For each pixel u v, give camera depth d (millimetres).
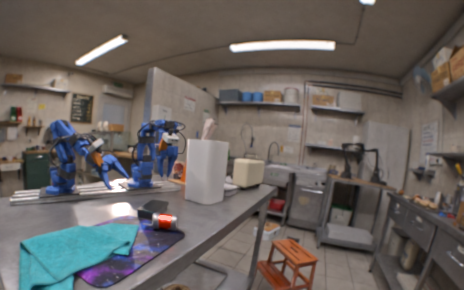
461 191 739
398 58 1659
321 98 2750
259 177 1145
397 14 961
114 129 3229
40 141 3242
